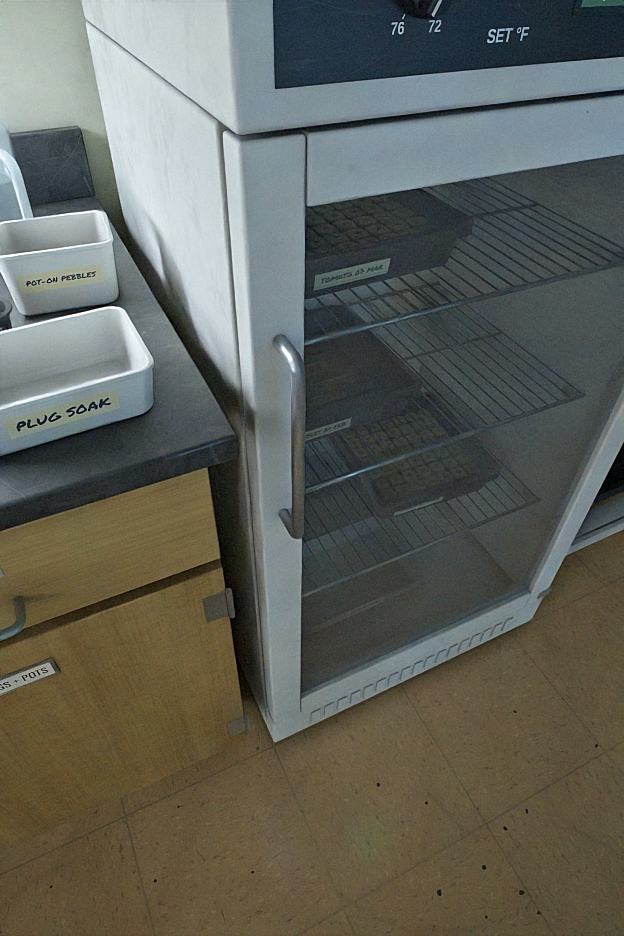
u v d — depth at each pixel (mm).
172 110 539
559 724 1260
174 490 613
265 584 808
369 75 430
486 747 1225
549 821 1127
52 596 635
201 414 569
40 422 514
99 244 654
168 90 532
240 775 1181
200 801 1146
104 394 526
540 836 1109
